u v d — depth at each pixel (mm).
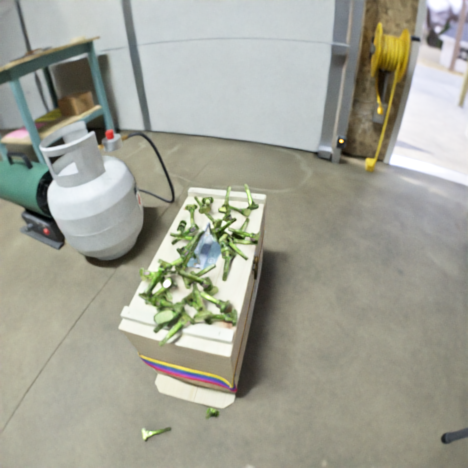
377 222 1034
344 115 1194
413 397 542
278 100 1336
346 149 1444
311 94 1248
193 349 414
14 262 927
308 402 573
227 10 1086
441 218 1042
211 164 1400
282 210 1104
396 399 547
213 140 1624
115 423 535
